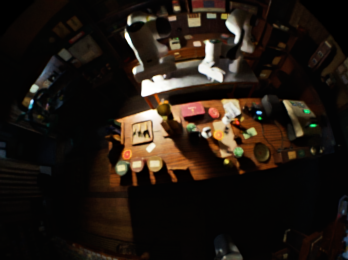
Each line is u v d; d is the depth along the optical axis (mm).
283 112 755
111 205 2069
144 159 1031
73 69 1378
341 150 673
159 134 1036
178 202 1819
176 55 1280
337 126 698
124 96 2102
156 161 925
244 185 1627
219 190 1710
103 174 2182
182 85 1037
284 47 745
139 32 240
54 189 2302
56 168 2518
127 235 1931
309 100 829
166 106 783
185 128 911
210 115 939
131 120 1119
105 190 2133
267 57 1219
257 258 1350
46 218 1894
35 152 3277
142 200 1948
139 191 1983
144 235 1865
